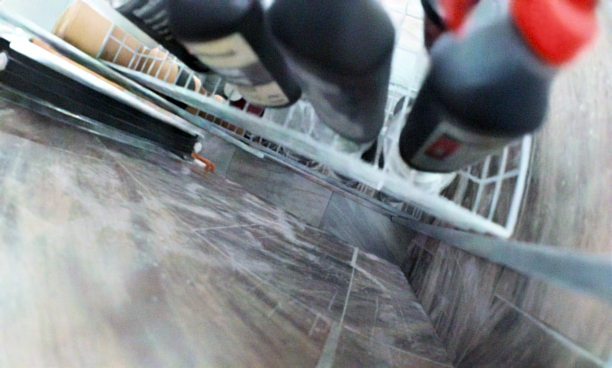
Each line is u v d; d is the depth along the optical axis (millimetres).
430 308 415
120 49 371
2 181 110
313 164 839
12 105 245
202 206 505
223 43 150
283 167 1072
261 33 159
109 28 331
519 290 173
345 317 302
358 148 303
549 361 74
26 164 171
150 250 233
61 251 128
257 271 335
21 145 188
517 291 176
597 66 89
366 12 92
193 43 154
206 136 1215
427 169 196
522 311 151
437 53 94
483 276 272
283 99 244
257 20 149
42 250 109
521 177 123
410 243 863
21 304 58
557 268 62
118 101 581
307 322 254
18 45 220
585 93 116
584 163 115
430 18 167
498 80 67
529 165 237
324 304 320
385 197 516
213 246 346
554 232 146
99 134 543
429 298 447
